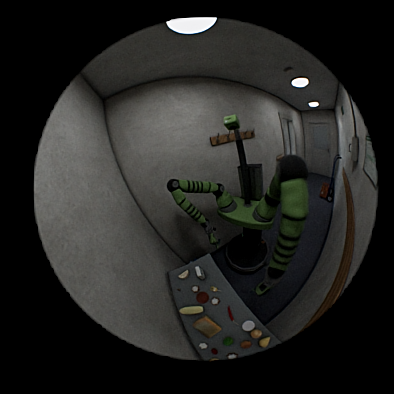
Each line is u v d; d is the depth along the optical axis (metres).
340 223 0.411
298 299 0.272
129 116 0.547
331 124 0.977
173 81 0.570
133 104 0.518
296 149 1.916
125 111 0.511
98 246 0.195
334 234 0.467
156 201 0.878
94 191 0.289
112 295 0.104
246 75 0.630
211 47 0.227
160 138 0.737
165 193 0.897
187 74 0.556
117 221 0.406
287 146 2.085
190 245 1.214
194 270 0.584
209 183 0.803
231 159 1.098
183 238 1.131
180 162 0.877
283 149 1.584
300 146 2.112
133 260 0.359
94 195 0.282
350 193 0.308
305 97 0.806
